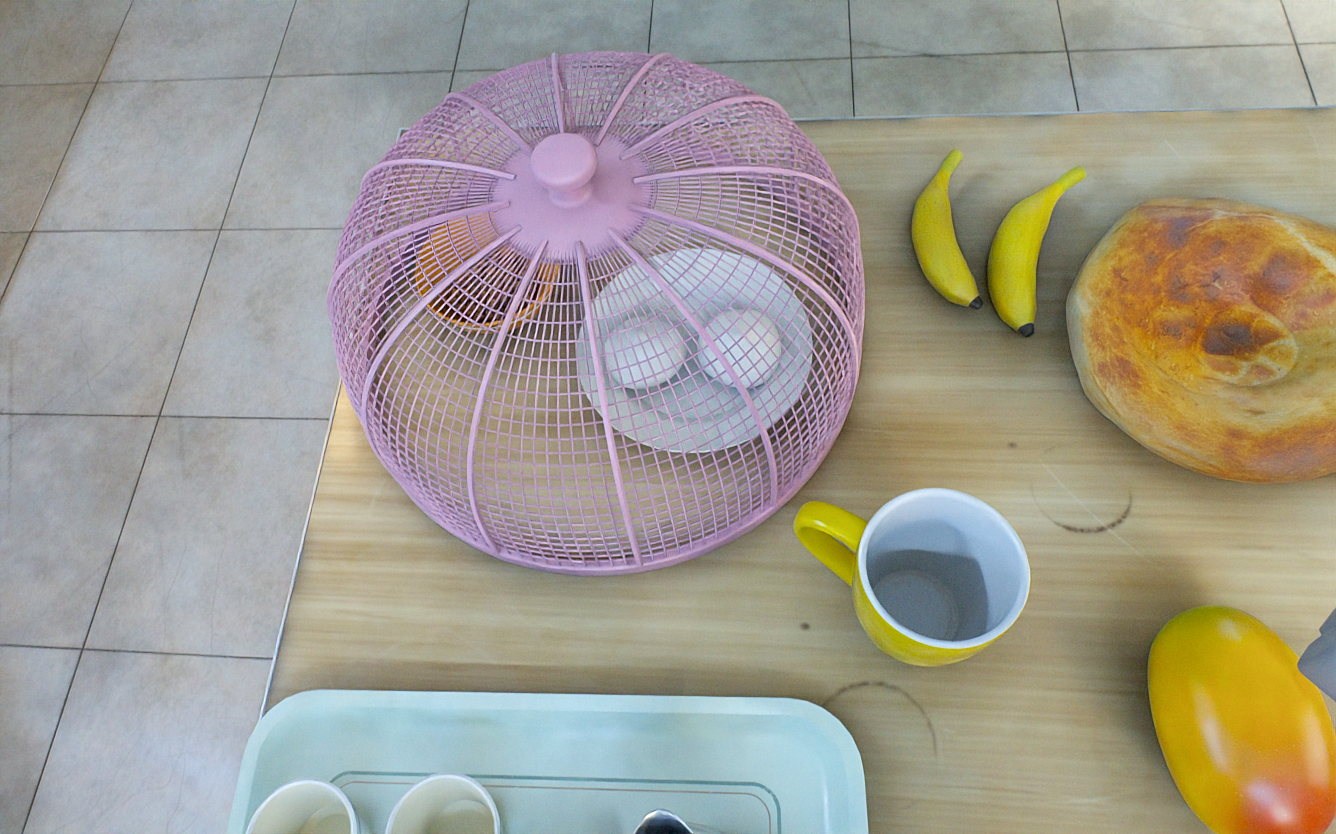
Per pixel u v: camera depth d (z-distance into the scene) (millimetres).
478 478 665
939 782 545
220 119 1927
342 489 672
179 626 1435
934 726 559
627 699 561
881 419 652
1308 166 709
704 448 635
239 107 1937
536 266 539
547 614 615
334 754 585
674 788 555
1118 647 568
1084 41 1774
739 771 555
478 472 667
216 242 1779
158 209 1832
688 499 641
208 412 1606
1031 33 1797
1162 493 608
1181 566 586
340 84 1936
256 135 1895
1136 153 731
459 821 554
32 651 1442
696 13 1919
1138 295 641
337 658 616
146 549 1500
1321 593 570
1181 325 631
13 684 1422
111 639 1438
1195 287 644
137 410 1623
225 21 2065
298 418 1583
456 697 573
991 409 647
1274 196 700
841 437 649
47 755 1368
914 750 554
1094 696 557
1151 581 583
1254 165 715
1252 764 469
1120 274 644
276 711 581
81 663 1425
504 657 605
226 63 2002
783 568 612
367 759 581
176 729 1364
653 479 650
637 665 594
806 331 668
